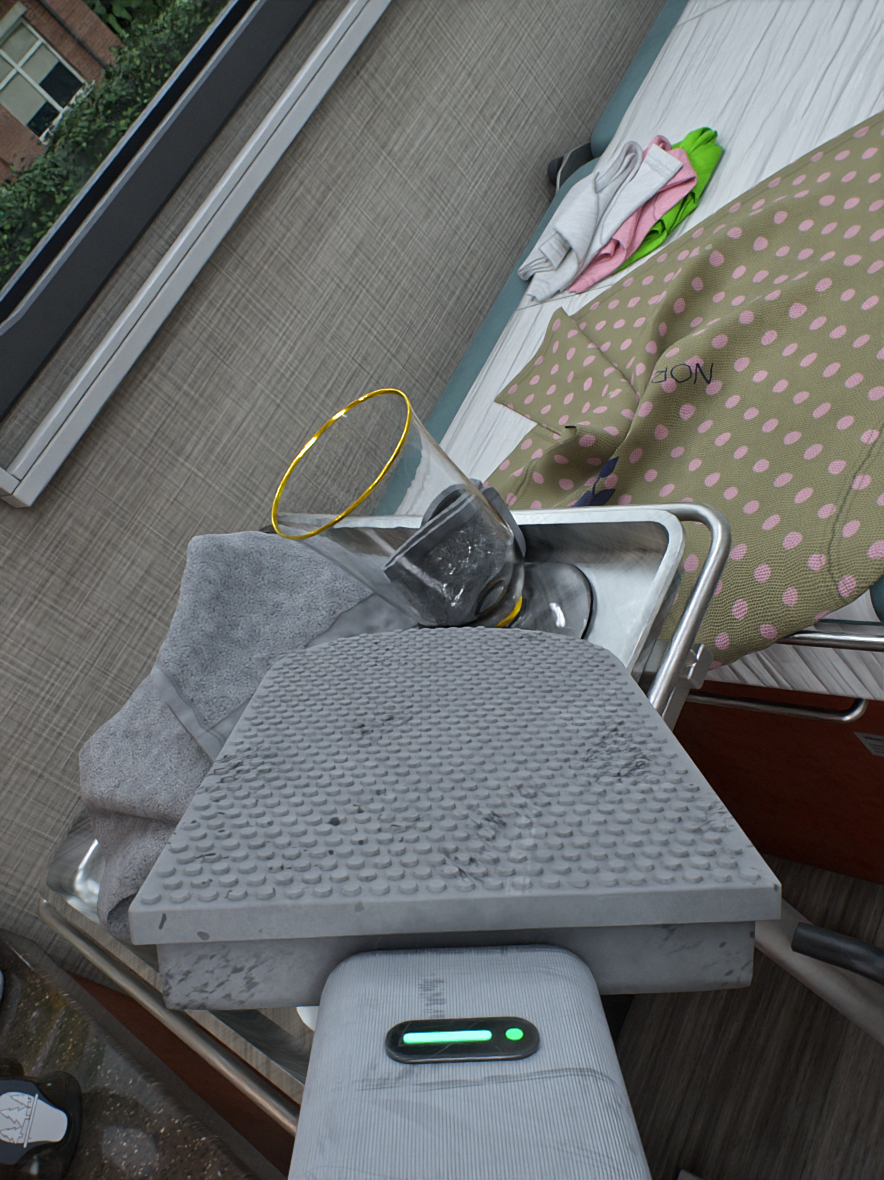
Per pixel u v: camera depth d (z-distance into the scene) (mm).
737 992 1346
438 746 206
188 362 985
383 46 1120
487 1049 123
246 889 150
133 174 936
